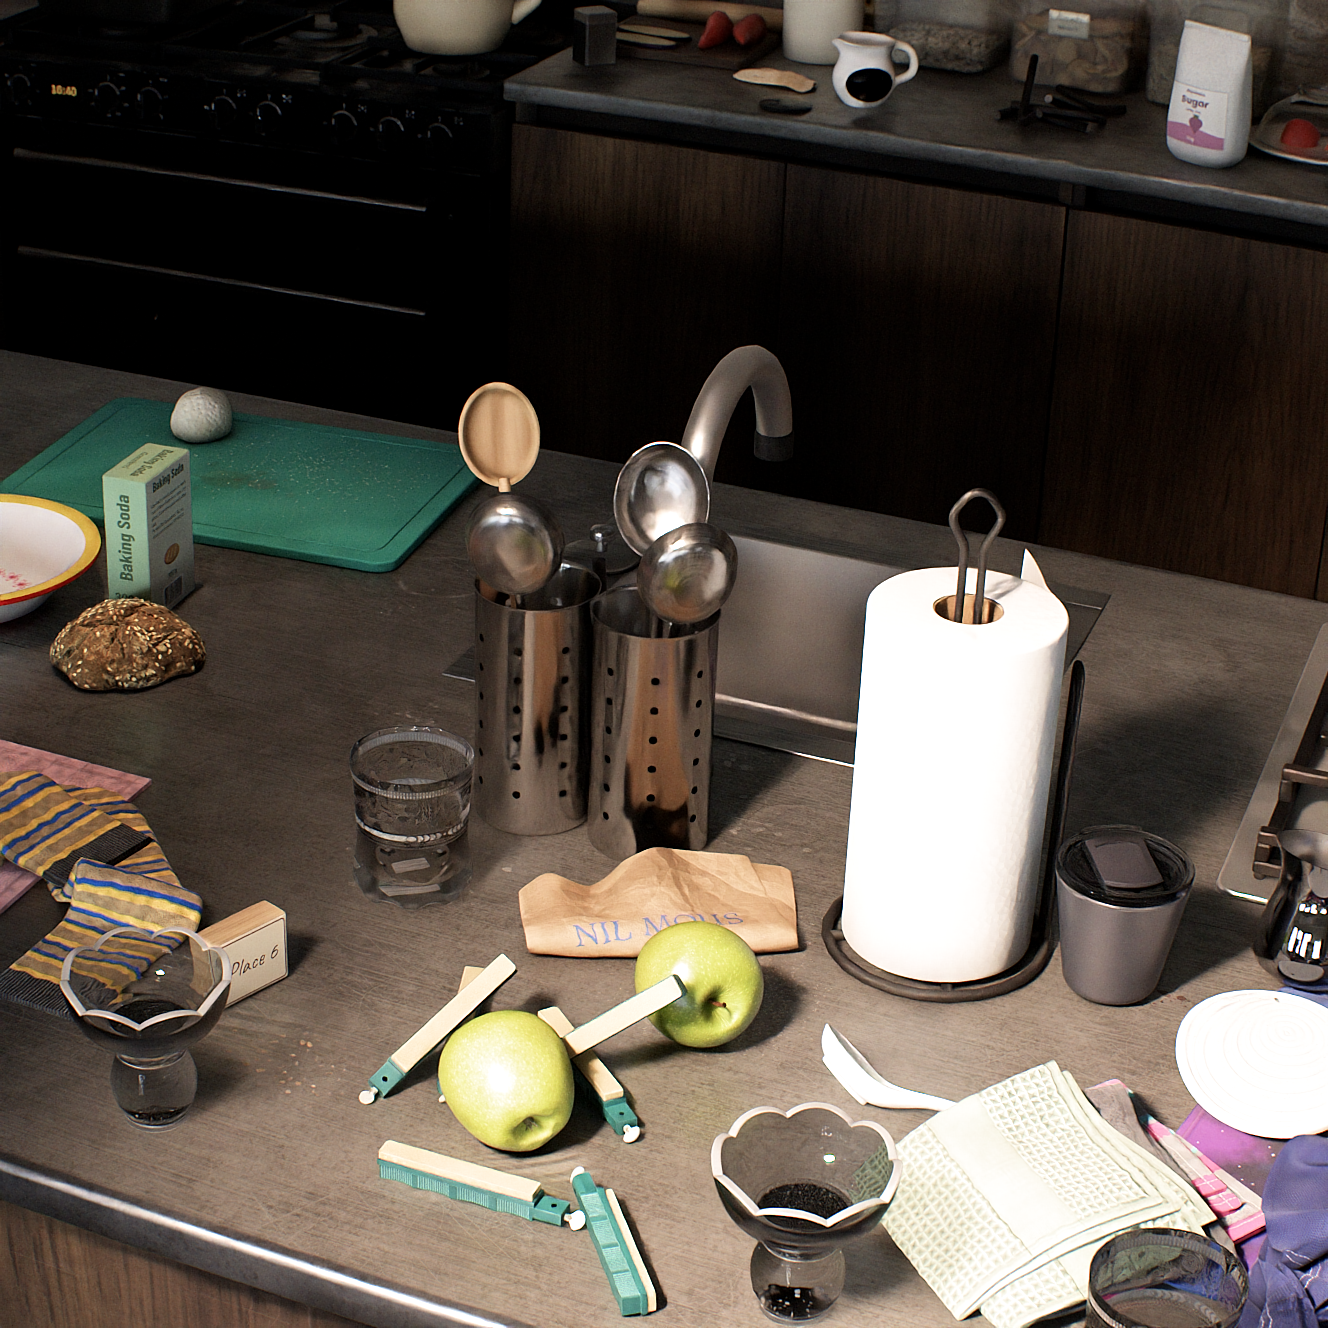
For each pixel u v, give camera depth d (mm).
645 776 1780
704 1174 1508
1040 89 3879
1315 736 1976
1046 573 2271
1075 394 3675
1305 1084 1580
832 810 1892
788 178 3706
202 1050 1595
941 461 3796
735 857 1796
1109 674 2102
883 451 3824
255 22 4259
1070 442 3707
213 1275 1478
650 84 3795
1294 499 3613
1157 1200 1431
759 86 3810
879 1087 1555
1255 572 3679
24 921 1714
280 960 1659
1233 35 3471
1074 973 1672
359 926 1730
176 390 2581
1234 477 3634
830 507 2379
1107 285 3592
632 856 1774
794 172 3699
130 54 4052
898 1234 1450
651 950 1606
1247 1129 1540
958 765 1612
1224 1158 1528
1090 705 2053
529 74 3825
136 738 1945
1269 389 3562
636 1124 1541
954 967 1678
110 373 2618
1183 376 3603
